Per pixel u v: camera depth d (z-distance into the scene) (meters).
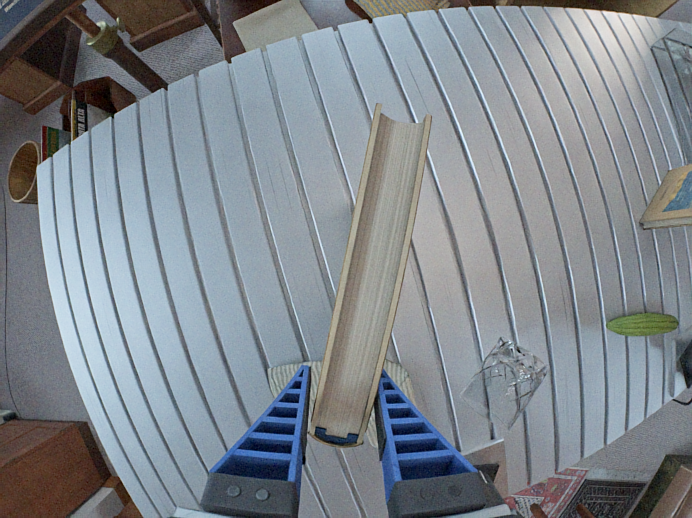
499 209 0.361
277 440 0.098
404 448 0.102
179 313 0.374
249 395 0.372
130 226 0.375
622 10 0.595
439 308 0.364
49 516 0.695
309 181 0.368
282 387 0.354
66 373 1.154
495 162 0.361
